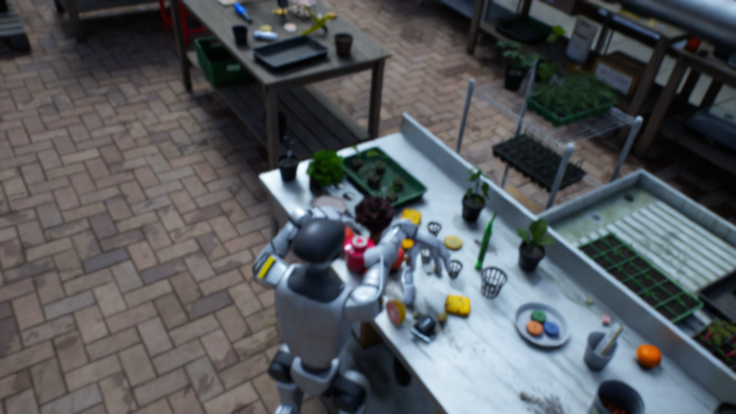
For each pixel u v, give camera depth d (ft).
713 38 1.959
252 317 9.307
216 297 9.567
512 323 6.006
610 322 6.123
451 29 18.592
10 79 14.220
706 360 5.490
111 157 12.208
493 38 18.260
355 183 7.577
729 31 1.999
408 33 18.095
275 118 10.411
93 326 8.992
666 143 14.217
